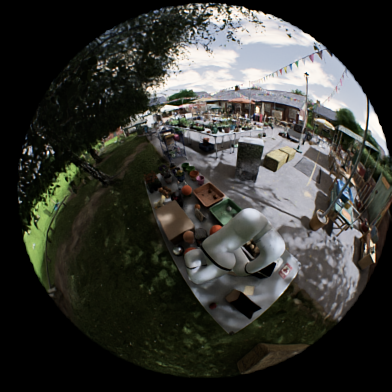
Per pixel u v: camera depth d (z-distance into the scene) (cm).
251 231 23.5
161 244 138.4
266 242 25.5
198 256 30.4
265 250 25.1
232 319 30.6
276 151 268.5
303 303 42.9
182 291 90.4
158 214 79.5
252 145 171.8
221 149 365.6
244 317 30.3
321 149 459.3
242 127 314.5
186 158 318.5
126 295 73.4
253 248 59.3
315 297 38.7
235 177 233.6
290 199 177.4
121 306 56.9
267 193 196.0
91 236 134.8
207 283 51.1
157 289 89.6
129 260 115.3
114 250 123.3
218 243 26.4
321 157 344.1
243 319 29.3
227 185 222.1
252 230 23.4
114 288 75.6
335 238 87.7
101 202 211.7
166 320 57.5
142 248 132.1
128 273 99.8
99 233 143.5
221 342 32.6
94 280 71.3
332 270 52.1
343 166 136.3
